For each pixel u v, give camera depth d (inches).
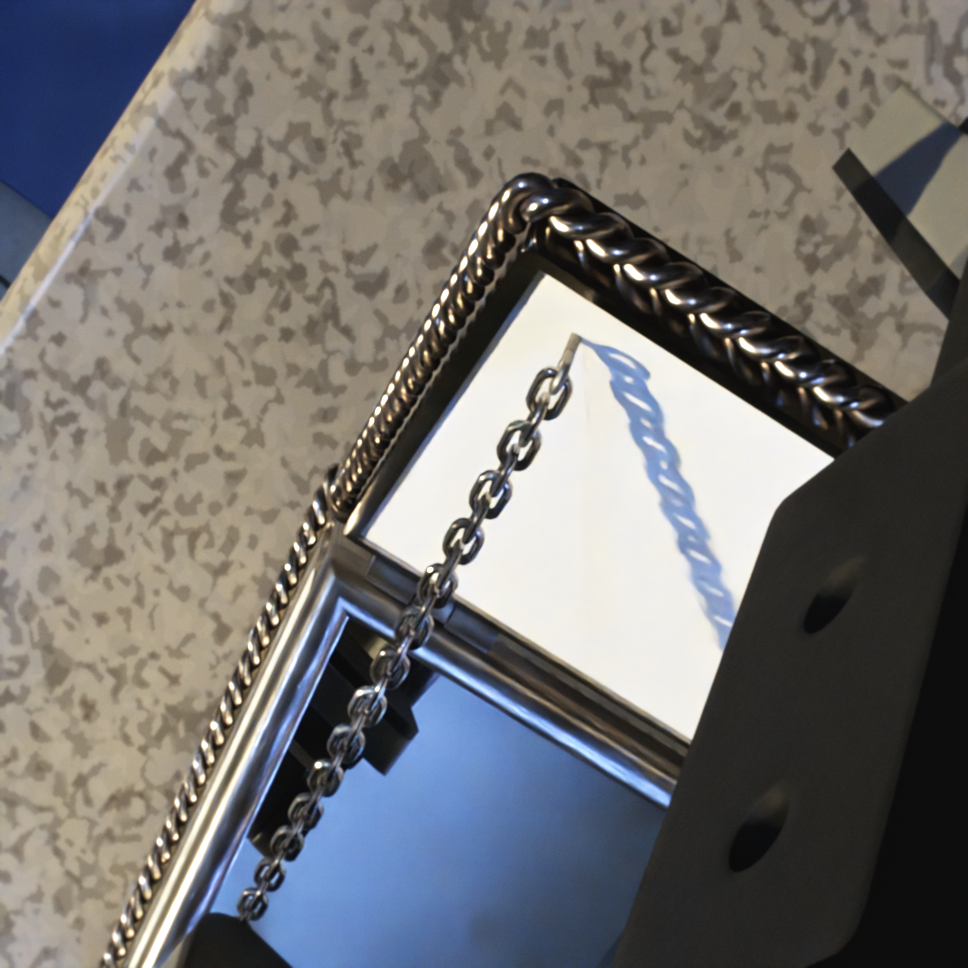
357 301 7.37
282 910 7.42
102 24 41.21
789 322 7.42
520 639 6.04
